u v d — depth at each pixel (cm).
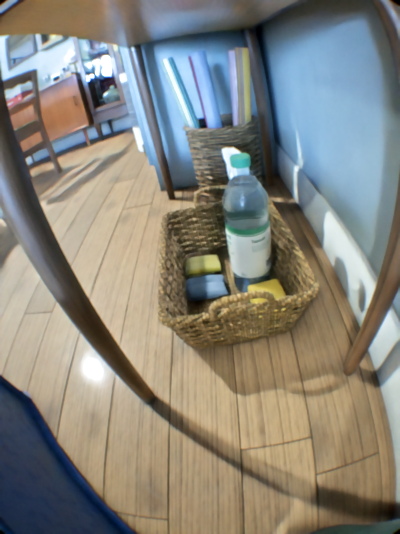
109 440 39.2
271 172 91.9
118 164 149.6
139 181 120.3
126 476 33.5
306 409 38.4
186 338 47.4
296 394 40.9
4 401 33.6
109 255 80.7
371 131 32.2
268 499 27.5
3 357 56.1
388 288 25.9
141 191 111.0
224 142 61.9
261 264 52.6
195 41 66.6
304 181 72.8
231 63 58.4
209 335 47.2
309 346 47.4
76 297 26.4
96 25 26.6
